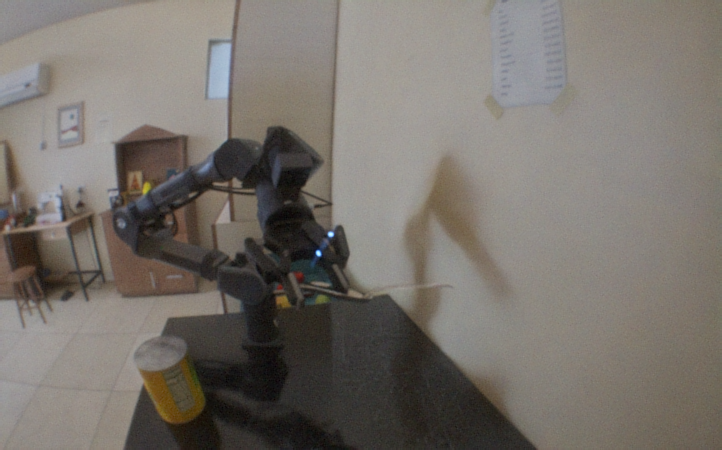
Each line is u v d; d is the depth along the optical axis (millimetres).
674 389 132
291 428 321
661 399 142
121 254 1883
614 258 208
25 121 1430
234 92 932
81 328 1489
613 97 185
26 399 744
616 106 184
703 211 121
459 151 423
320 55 995
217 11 1924
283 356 462
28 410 694
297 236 355
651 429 143
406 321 588
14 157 1464
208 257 451
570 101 231
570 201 253
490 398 373
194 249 467
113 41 1629
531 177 301
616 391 191
